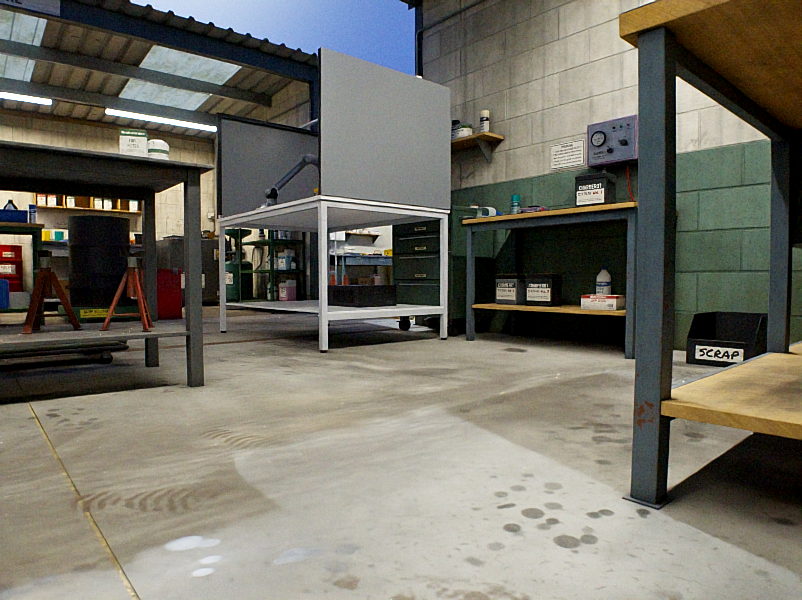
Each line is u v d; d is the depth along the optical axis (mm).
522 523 881
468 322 3514
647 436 945
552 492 1008
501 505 953
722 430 1401
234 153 4078
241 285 6890
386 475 1106
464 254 3773
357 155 3018
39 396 1812
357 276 10789
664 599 656
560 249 3567
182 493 1002
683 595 662
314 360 2675
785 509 903
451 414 1607
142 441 1323
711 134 2814
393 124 3179
